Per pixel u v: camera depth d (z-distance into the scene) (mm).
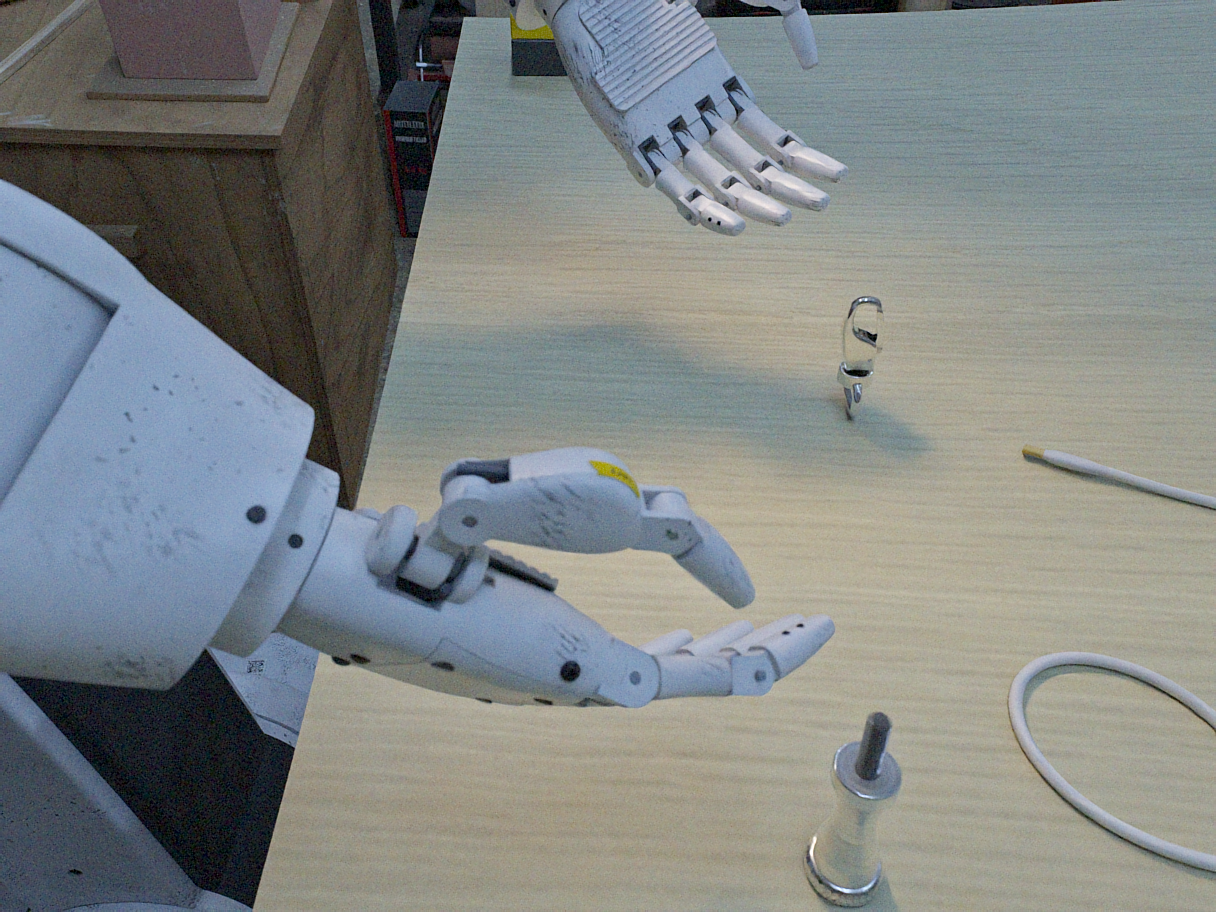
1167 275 720
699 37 576
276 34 1467
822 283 717
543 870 396
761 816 413
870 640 479
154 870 623
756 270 730
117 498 242
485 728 442
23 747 548
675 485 559
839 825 372
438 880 393
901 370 640
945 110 933
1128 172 836
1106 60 1007
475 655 275
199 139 1252
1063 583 508
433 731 441
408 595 276
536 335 668
